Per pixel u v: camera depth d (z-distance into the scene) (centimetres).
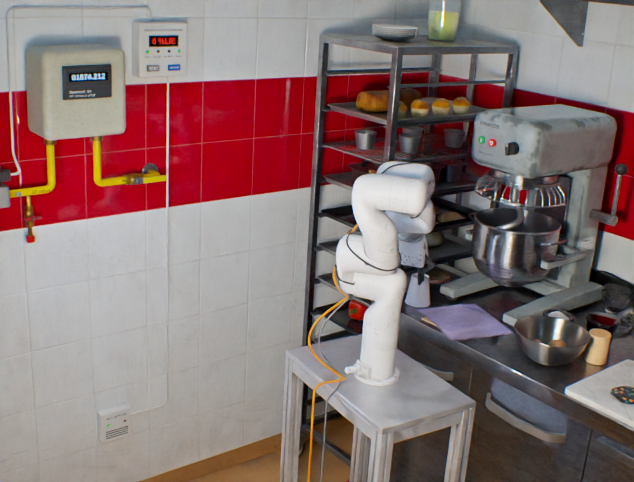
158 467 294.0
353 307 298.5
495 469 230.1
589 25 260.9
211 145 269.2
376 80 304.6
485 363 224.6
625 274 264.6
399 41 265.1
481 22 295.9
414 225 226.3
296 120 287.4
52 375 257.3
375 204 194.2
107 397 272.3
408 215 217.2
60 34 228.0
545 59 276.6
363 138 276.9
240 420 311.8
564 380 212.4
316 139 283.4
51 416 261.2
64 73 213.9
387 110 279.4
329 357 232.8
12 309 242.8
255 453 321.6
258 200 287.3
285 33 274.1
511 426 223.0
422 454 254.1
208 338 291.3
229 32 261.0
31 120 223.7
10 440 254.5
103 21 234.5
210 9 254.5
